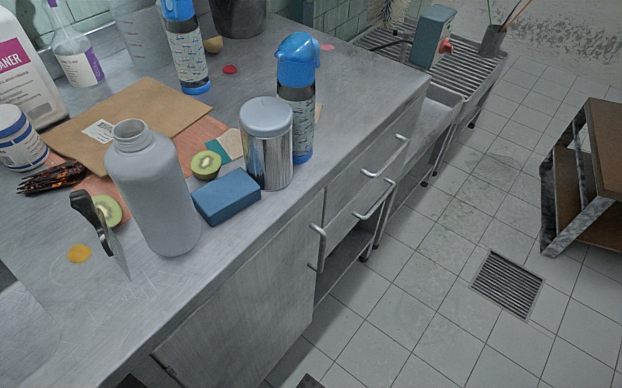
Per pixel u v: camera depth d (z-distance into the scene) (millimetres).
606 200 1325
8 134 619
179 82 873
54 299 526
